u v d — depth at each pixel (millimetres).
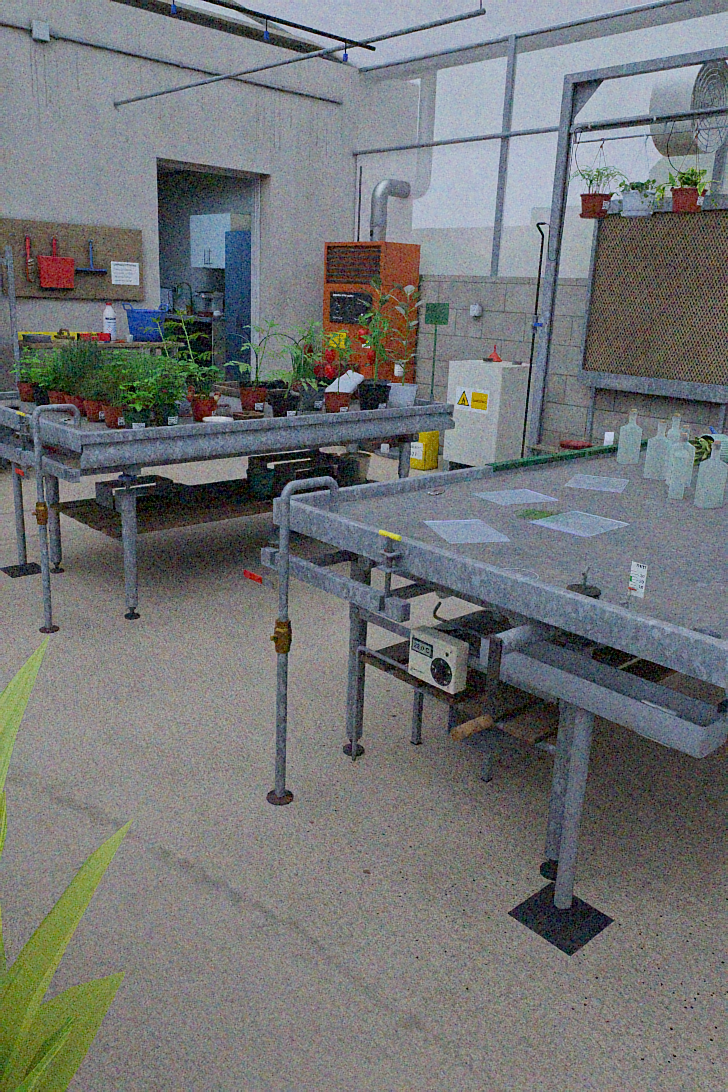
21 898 1837
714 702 2882
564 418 6123
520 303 6246
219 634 3255
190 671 2936
